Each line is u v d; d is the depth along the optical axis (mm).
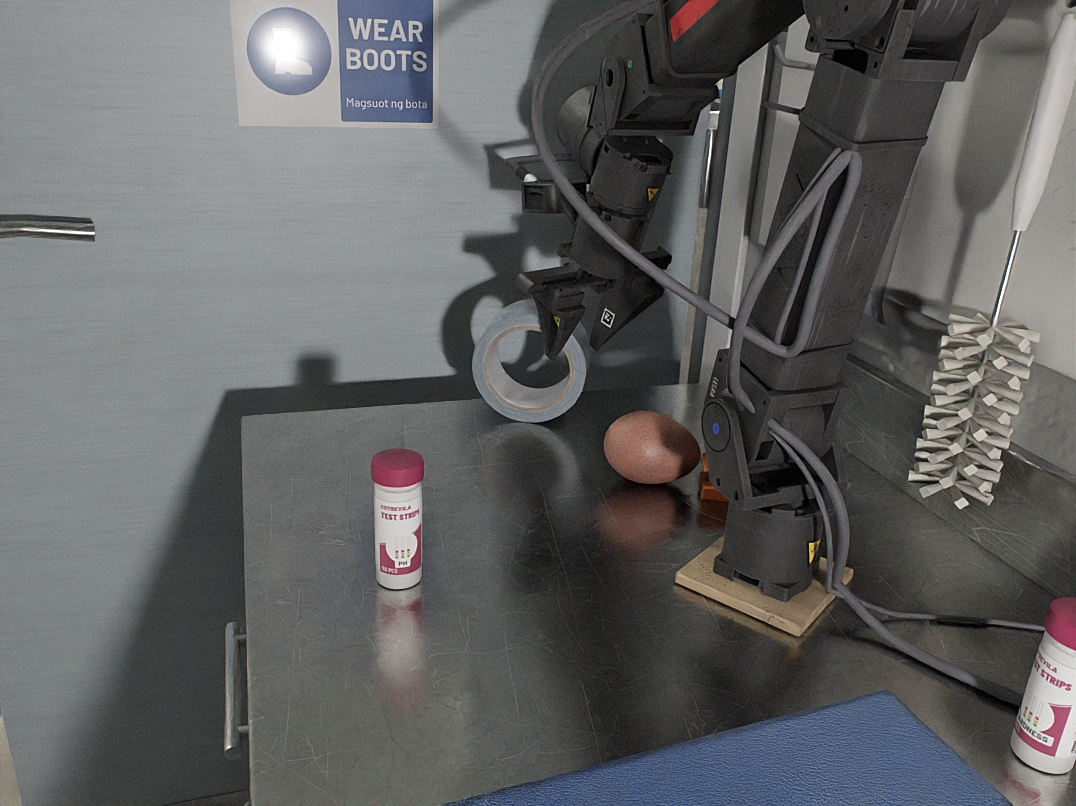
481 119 963
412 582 591
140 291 928
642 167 692
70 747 1105
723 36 565
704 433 590
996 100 618
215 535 1055
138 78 856
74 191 876
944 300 678
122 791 1150
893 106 457
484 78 948
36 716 1076
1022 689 525
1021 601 610
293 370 1007
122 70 849
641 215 727
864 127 458
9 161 850
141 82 858
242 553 1074
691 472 768
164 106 871
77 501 992
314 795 430
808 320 499
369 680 507
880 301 699
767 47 915
